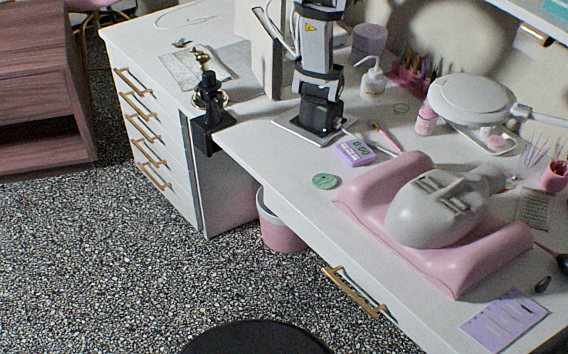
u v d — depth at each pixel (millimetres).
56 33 1981
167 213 2227
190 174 1843
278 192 1352
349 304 1994
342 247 1258
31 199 2251
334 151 1439
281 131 1479
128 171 2358
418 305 1169
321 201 1338
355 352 1876
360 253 1249
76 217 2202
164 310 1959
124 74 1814
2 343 1846
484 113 1127
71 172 2338
